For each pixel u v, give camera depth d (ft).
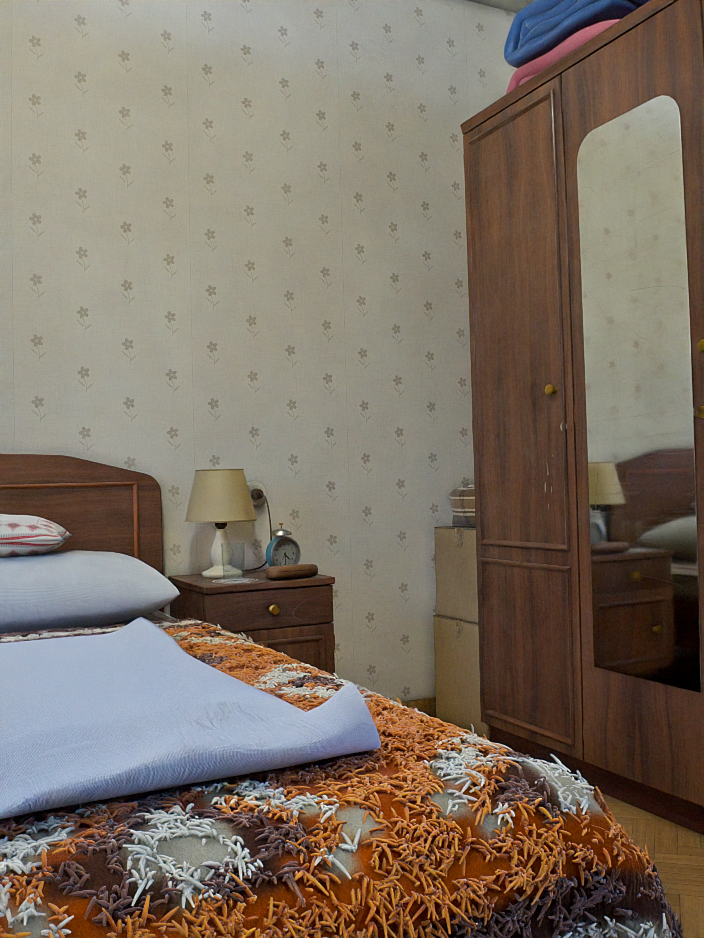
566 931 2.915
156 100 9.162
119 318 8.942
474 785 3.093
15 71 8.551
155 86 9.161
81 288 8.785
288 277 9.760
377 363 10.213
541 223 8.085
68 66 8.776
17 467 8.304
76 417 8.732
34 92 8.626
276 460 9.641
